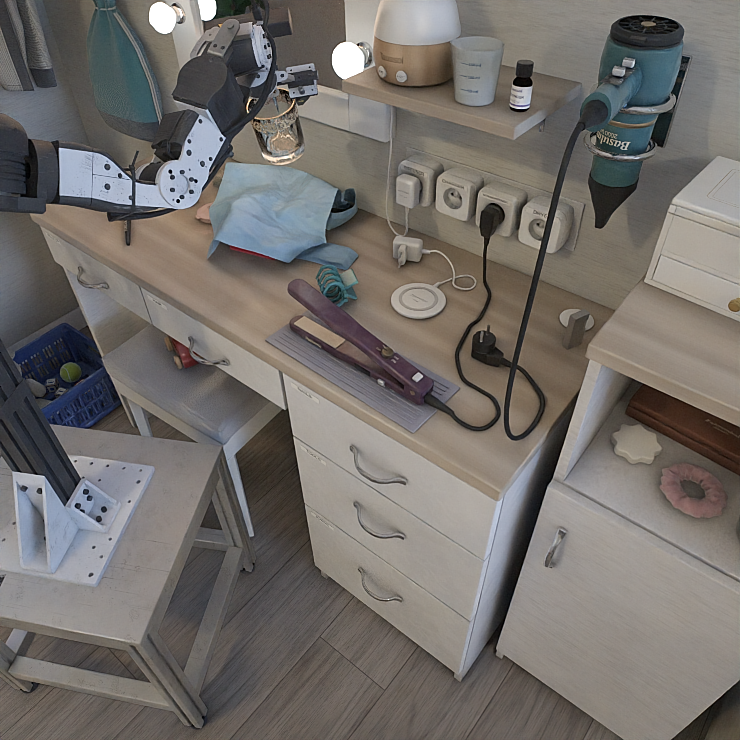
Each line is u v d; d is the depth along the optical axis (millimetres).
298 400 1038
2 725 1297
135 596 1015
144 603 1006
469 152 1086
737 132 798
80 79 1801
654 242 959
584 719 1283
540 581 1057
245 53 796
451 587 1064
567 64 891
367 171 1270
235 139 1490
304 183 1255
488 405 916
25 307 2063
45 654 1408
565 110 932
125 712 1315
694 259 727
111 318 1661
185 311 1124
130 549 1079
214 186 1431
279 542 1610
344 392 943
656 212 930
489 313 1070
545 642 1166
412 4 814
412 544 1067
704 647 874
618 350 698
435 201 1136
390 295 1113
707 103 801
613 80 634
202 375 1406
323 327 1020
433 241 1238
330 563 1391
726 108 790
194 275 1175
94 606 1004
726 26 739
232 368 1138
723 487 869
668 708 1022
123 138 1832
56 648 1418
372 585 1300
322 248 1208
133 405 1565
